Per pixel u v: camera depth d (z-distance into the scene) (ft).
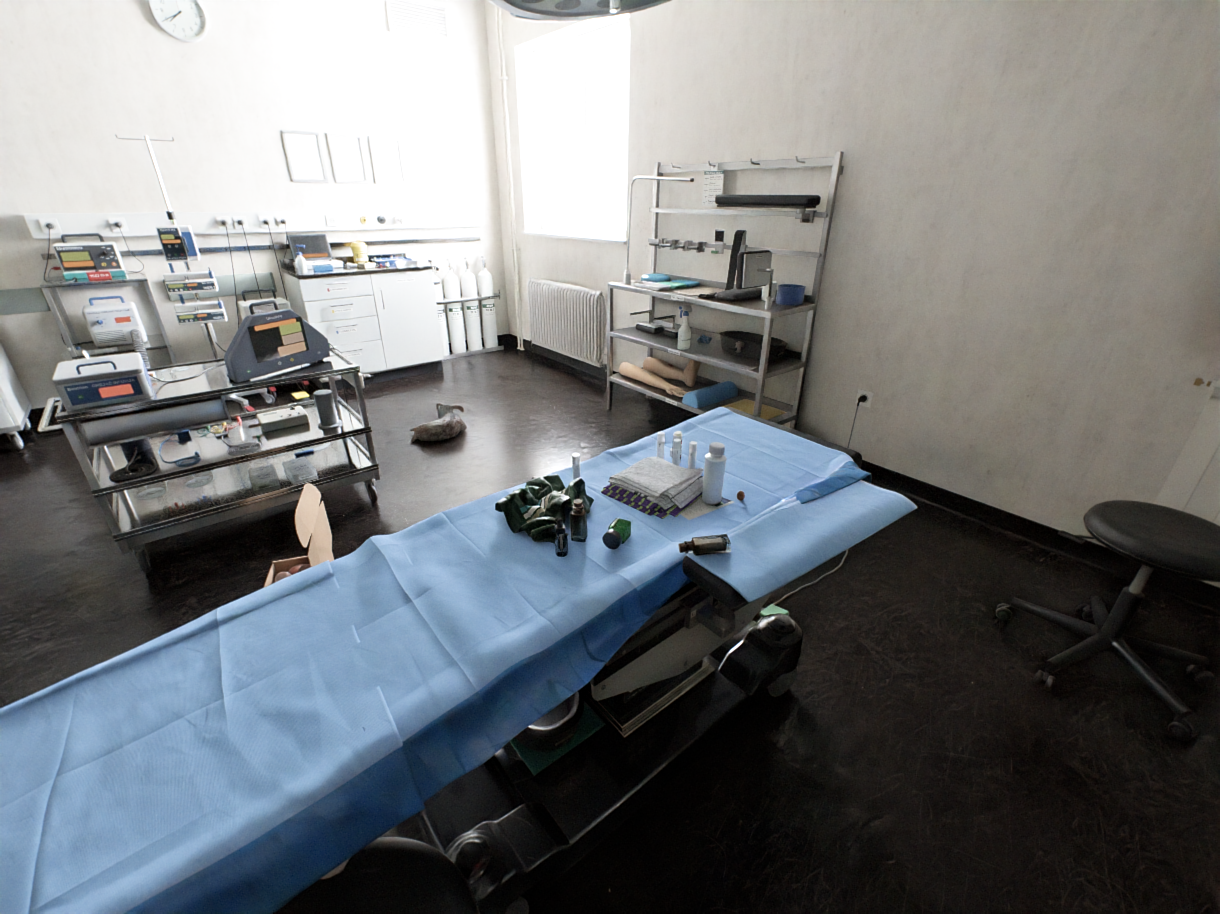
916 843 4.321
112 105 11.149
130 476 7.010
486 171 16.400
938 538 8.206
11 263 11.019
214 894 2.136
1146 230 6.330
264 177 13.106
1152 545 4.978
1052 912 3.908
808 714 5.394
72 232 11.274
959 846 4.302
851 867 4.163
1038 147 6.862
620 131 13.095
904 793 4.683
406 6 13.713
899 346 8.835
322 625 3.236
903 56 7.708
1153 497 6.926
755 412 9.641
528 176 15.765
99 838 2.258
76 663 5.921
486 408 13.105
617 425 12.183
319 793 2.362
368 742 2.526
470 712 2.737
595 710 4.739
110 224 11.565
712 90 10.187
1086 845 4.315
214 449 7.823
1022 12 6.637
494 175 16.594
